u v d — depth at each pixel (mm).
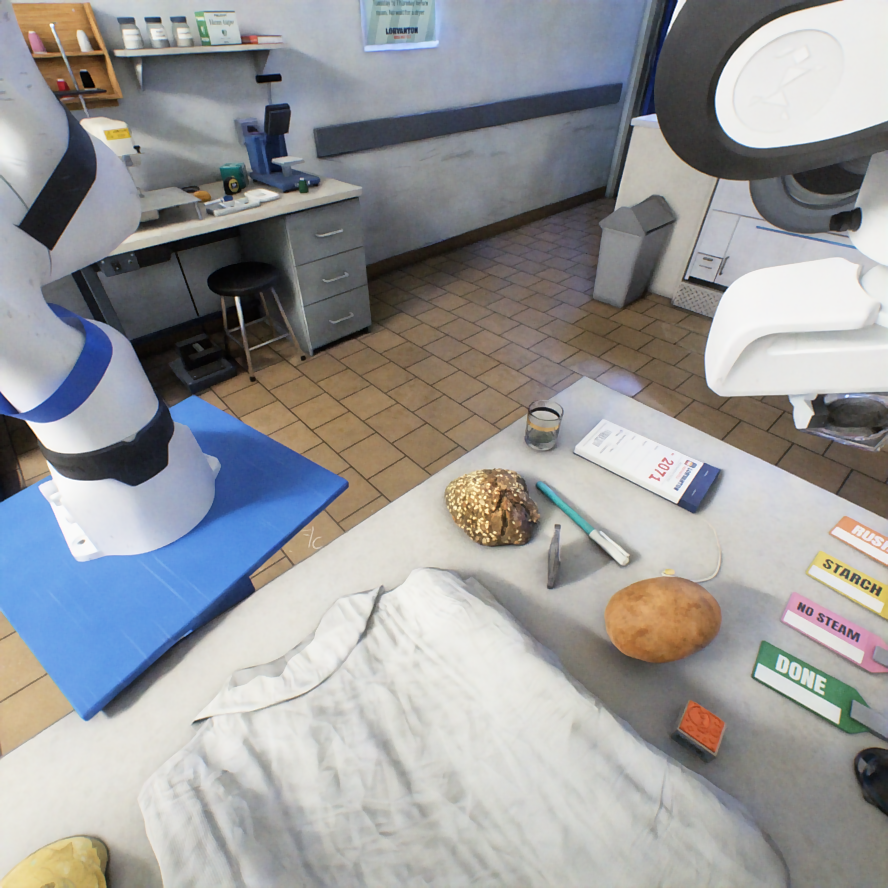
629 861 277
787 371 299
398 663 435
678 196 2663
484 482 569
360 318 2599
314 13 2307
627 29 3788
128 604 482
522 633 417
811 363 290
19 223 338
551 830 308
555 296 3013
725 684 430
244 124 2296
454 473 641
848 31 160
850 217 237
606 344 2550
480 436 2005
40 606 483
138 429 471
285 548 1595
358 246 2368
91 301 2189
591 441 664
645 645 413
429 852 327
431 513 589
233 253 2605
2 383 390
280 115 2063
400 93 2793
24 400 405
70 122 352
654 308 2855
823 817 357
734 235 2495
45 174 345
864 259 2155
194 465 563
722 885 264
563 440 686
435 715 401
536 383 2290
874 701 416
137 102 2033
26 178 340
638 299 2952
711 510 582
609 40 3715
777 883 277
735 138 197
